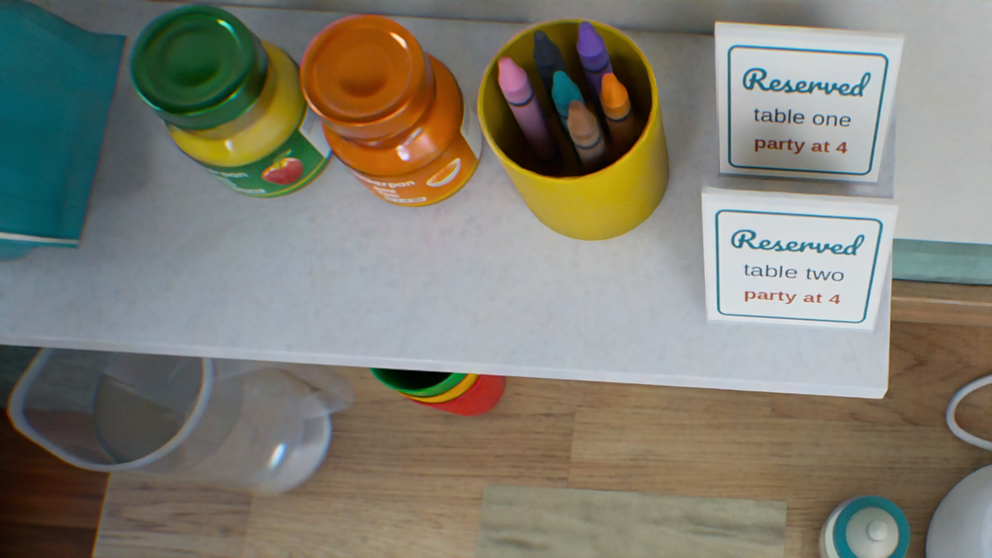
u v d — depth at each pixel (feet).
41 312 1.409
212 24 1.267
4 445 5.614
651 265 1.434
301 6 1.523
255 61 1.258
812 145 1.403
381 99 1.245
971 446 2.675
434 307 1.416
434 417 2.678
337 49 1.260
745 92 1.330
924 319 2.714
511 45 1.279
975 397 2.706
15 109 1.335
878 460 2.663
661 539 2.607
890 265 1.439
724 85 1.322
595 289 1.425
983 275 2.356
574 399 2.694
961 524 2.248
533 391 2.698
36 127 1.355
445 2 1.489
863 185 1.466
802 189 1.464
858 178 1.452
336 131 1.265
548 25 1.284
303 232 1.441
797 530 2.618
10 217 1.324
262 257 1.431
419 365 1.422
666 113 1.490
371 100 1.245
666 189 1.462
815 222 1.226
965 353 2.734
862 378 1.399
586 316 1.416
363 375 2.703
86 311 1.410
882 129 1.371
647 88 1.339
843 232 1.238
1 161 1.317
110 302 1.413
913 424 2.687
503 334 1.408
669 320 1.415
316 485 2.633
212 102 1.237
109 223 1.441
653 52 1.513
